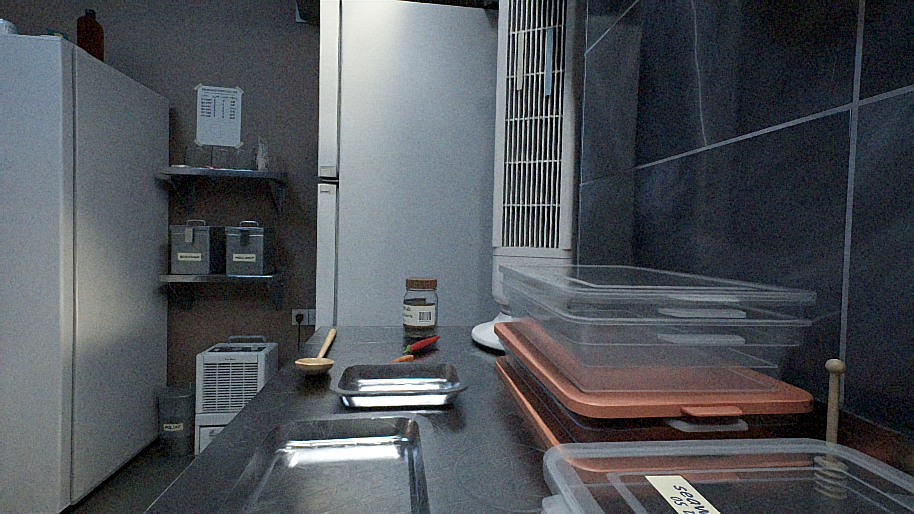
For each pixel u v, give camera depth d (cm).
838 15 40.8
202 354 194.3
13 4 205.2
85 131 157.5
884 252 36.4
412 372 58.1
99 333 166.7
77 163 154.1
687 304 61.0
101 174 165.8
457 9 136.2
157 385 206.2
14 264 146.3
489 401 52.0
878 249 36.8
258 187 220.6
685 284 61.5
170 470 188.6
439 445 40.9
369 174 134.3
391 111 134.5
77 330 155.8
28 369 147.8
